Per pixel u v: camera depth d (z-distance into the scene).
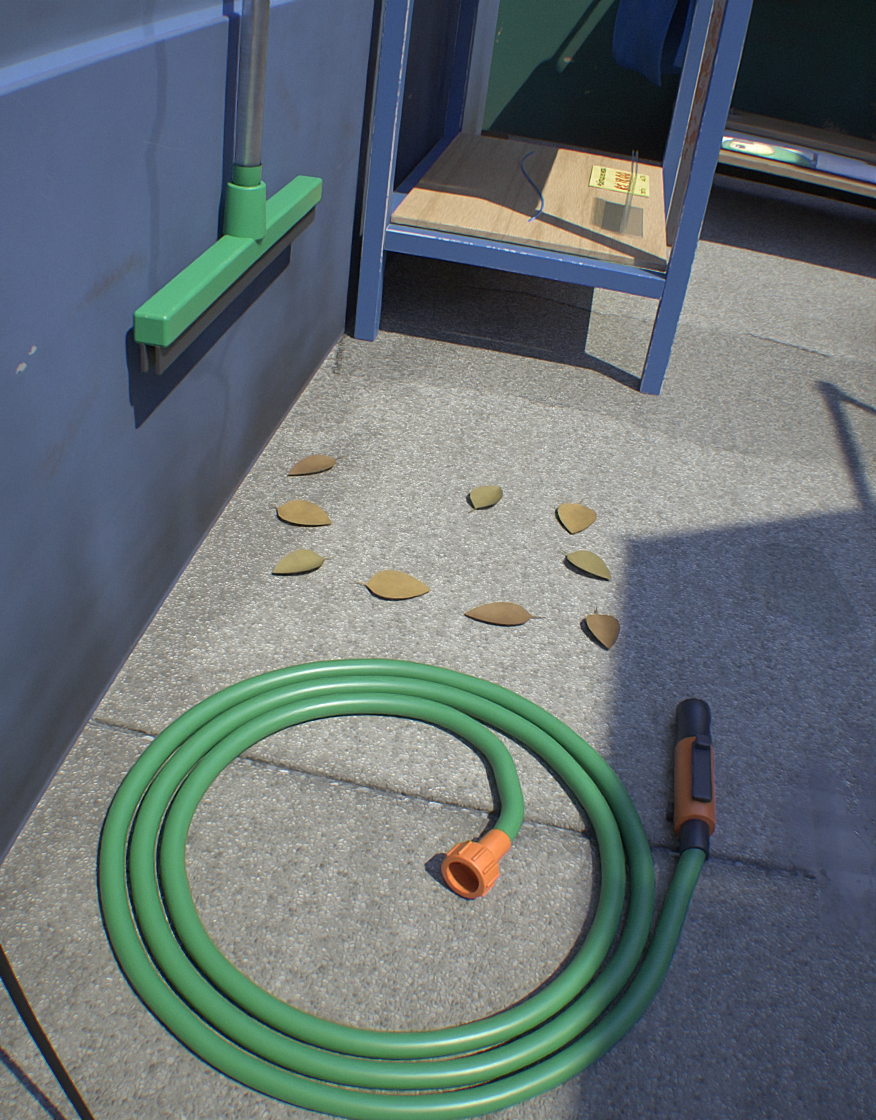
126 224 0.685
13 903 0.659
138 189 0.690
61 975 0.621
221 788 0.772
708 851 0.743
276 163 0.983
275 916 0.684
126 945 0.629
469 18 1.722
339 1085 0.588
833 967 0.692
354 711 0.846
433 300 1.612
